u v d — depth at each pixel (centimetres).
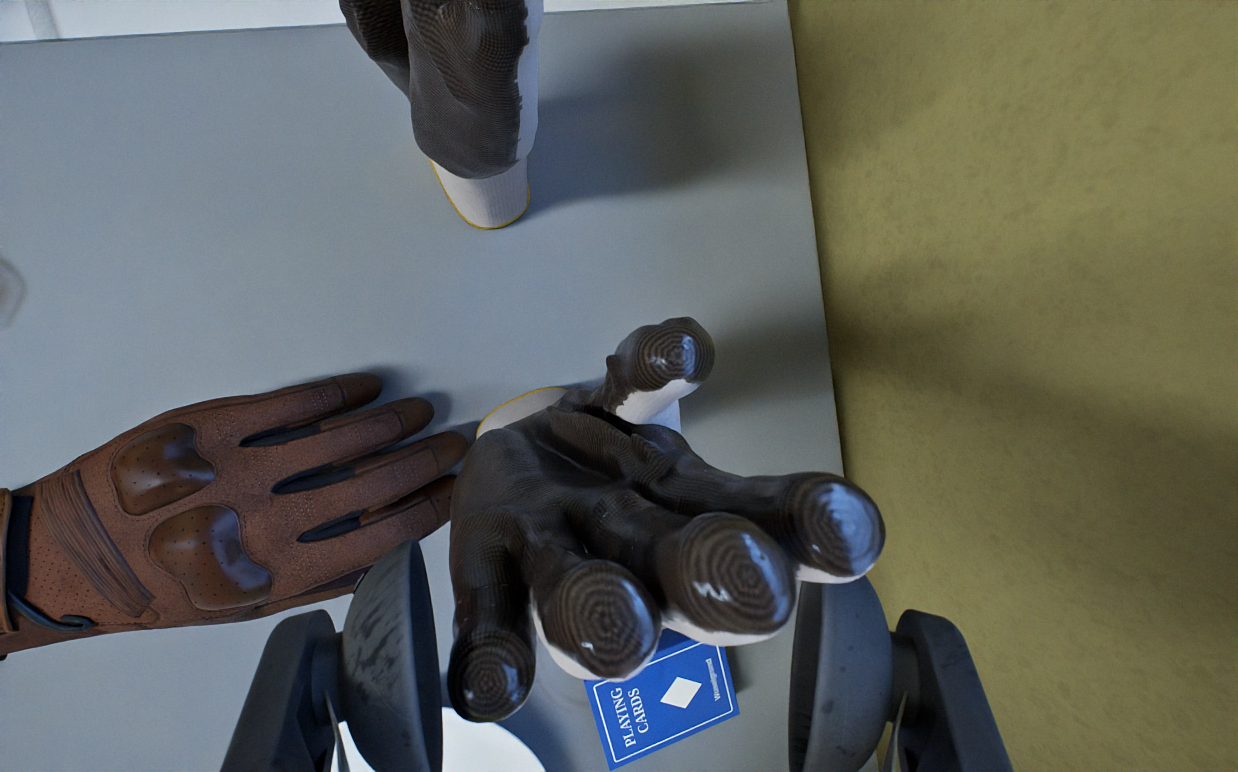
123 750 25.6
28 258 22.6
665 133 28.6
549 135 27.2
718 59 28.9
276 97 24.1
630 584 6.3
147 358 24.0
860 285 31.5
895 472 32.0
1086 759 23.7
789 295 31.5
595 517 11.0
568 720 31.2
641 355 10.9
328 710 7.6
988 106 21.7
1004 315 23.0
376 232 25.7
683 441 15.4
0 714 24.2
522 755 28.8
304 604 24.8
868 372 32.5
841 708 6.8
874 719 7.0
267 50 23.8
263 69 23.8
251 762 5.9
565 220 27.8
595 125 27.7
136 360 23.9
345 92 24.7
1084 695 23.1
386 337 26.4
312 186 24.8
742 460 32.0
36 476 23.5
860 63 27.9
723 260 30.3
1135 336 18.4
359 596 7.9
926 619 8.0
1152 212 17.2
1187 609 18.6
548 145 27.2
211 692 26.3
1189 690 19.1
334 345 25.8
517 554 11.2
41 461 23.5
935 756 6.7
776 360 31.8
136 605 20.1
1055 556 23.0
